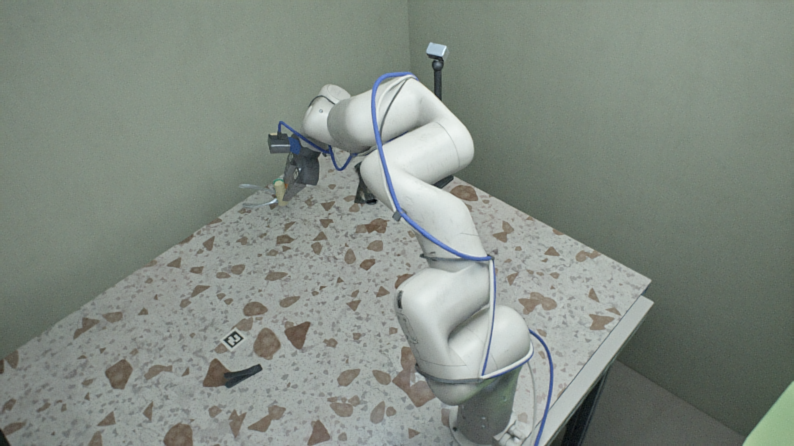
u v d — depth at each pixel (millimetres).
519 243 1394
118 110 1299
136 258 1517
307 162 1280
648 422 1950
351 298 1313
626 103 1517
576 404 1122
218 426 1116
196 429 1115
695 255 1631
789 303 1510
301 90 1685
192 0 1313
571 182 1800
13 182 1199
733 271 1574
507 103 1802
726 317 1675
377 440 1075
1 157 1160
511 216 1460
